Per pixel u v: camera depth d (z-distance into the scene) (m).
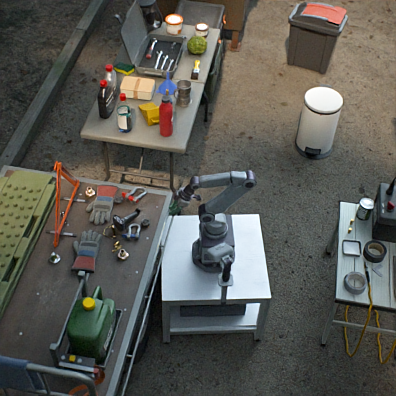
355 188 4.204
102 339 2.509
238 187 2.789
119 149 4.376
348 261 3.203
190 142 4.451
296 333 3.443
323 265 3.759
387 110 4.772
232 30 5.431
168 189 4.136
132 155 4.341
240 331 3.302
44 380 2.212
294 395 3.200
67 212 3.124
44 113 4.543
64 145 4.384
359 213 3.368
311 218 4.011
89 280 2.901
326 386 3.240
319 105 4.110
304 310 3.545
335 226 3.600
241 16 4.976
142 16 3.861
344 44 5.349
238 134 4.527
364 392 3.225
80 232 3.090
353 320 3.512
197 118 4.629
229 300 3.051
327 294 3.623
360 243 3.256
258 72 5.037
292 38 4.901
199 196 2.884
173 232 3.307
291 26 4.822
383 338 3.436
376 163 4.375
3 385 2.272
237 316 3.328
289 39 4.923
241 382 3.238
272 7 5.708
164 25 4.125
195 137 4.488
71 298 2.832
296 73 5.046
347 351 3.356
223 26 5.077
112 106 3.489
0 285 2.768
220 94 4.830
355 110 4.758
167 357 3.314
